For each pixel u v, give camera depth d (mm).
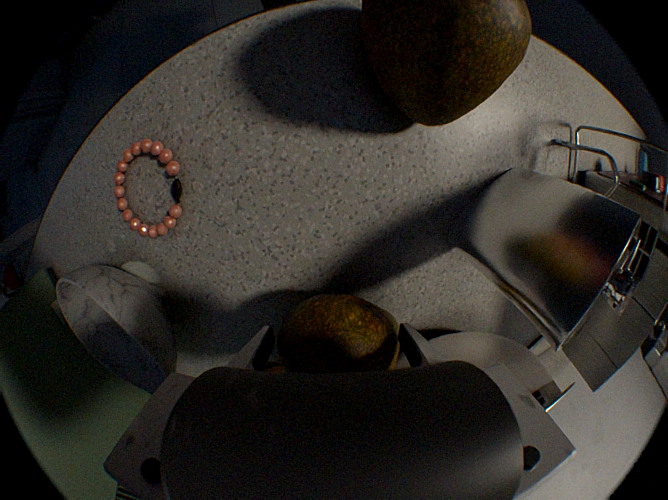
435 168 113
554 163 108
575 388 215
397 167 112
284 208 119
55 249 94
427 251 144
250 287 146
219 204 113
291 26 62
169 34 368
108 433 105
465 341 139
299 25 63
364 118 96
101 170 80
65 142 416
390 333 113
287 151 103
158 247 121
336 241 134
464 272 158
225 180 106
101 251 112
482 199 117
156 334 99
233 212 117
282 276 143
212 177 104
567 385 237
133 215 105
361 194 119
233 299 150
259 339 100
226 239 125
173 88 70
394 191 120
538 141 99
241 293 148
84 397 98
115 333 125
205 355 186
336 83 85
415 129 100
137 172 91
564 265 55
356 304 116
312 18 60
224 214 117
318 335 97
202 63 66
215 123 88
